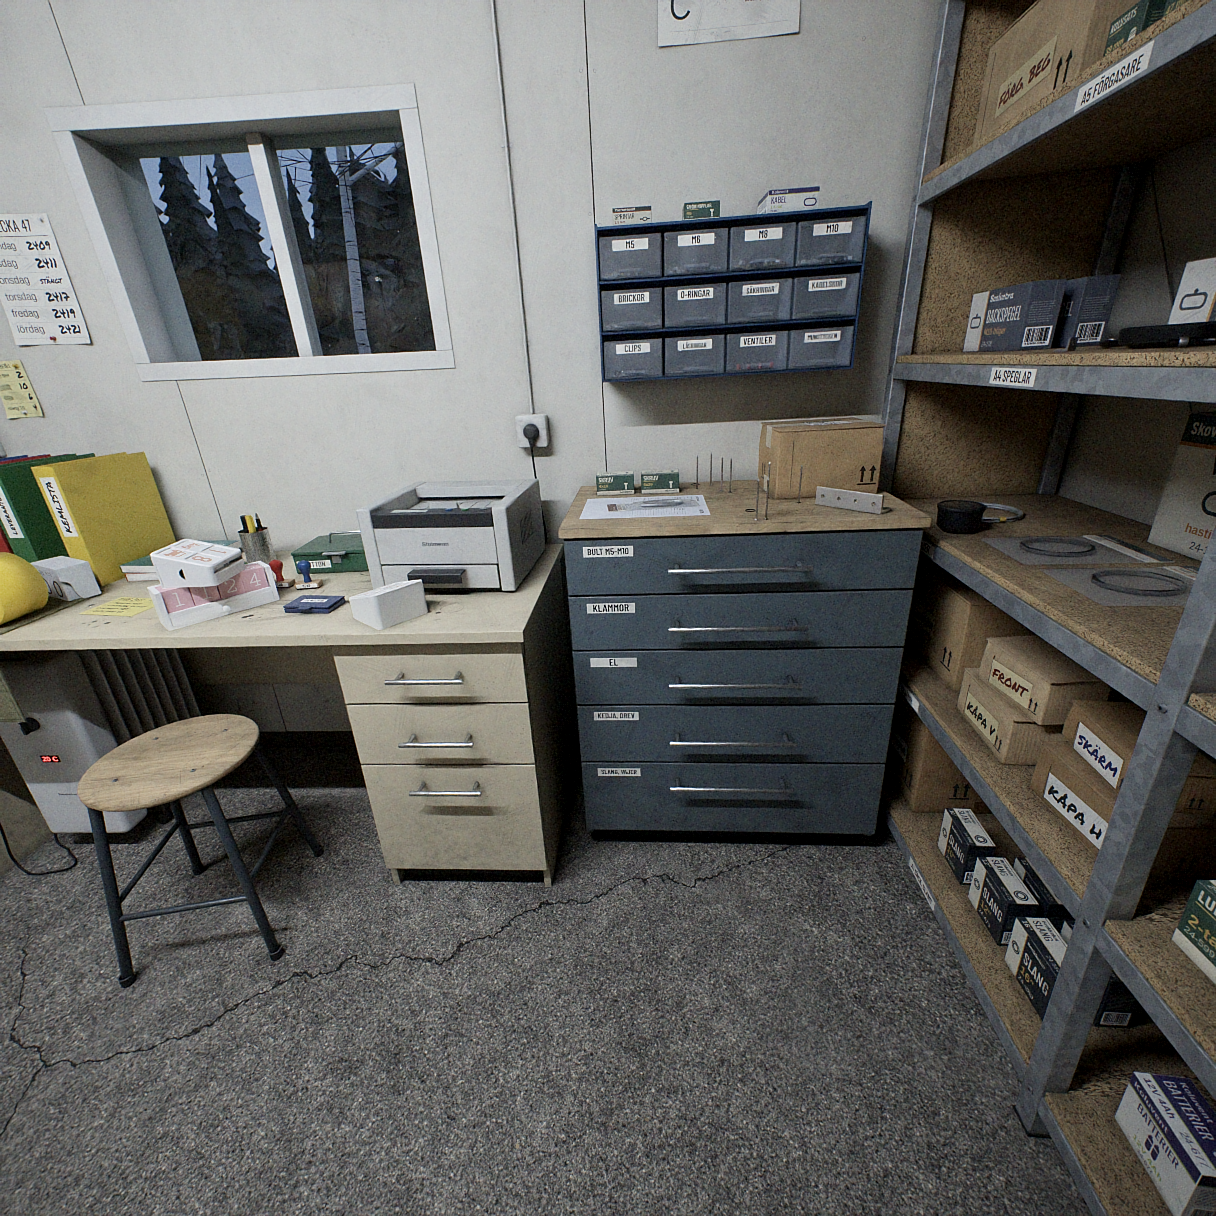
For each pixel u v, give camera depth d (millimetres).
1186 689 695
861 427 1358
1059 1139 947
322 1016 1261
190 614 1318
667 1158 1013
